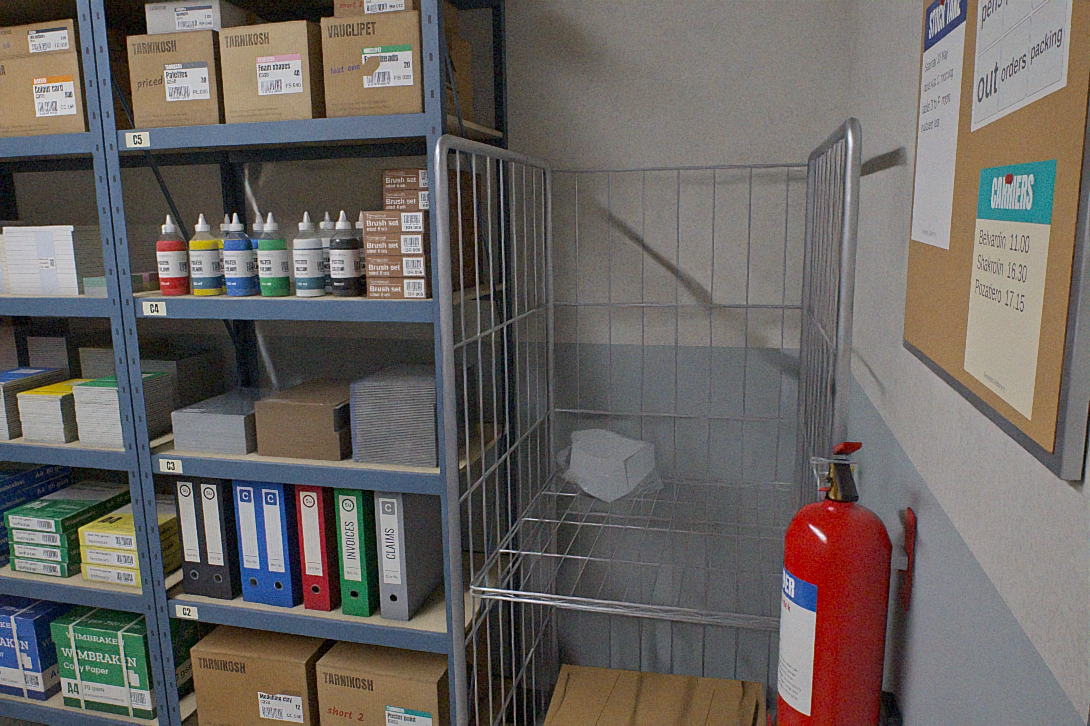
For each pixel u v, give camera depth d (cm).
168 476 265.4
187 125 187.3
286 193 235.9
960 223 83.1
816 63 194.1
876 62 151.4
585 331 220.7
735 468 217.0
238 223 193.7
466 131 196.2
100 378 219.3
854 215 120.8
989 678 74.4
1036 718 62.4
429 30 165.7
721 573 223.3
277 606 207.0
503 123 212.0
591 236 215.5
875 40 153.2
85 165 249.3
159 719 219.0
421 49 170.8
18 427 222.0
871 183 154.2
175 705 216.5
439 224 137.5
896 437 122.8
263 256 189.9
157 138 186.8
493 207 220.9
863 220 163.4
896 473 121.9
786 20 194.0
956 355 83.3
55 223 258.8
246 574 208.3
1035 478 64.6
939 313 91.0
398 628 195.2
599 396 223.0
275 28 177.8
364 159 227.9
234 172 238.2
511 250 221.8
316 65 180.1
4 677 236.6
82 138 192.0
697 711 201.2
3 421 218.6
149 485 205.2
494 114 216.2
